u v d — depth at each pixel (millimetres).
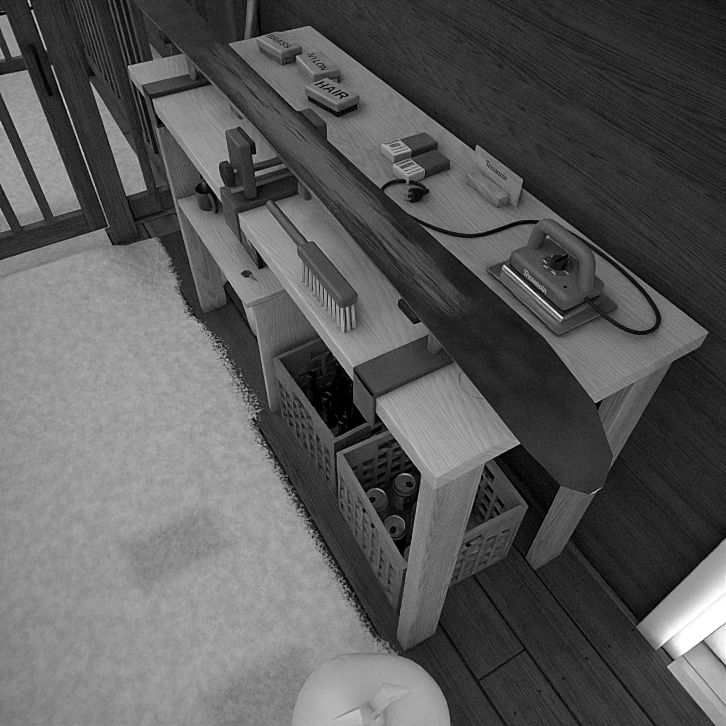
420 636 1455
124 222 2425
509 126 1275
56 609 1533
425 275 870
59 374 2027
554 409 740
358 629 1512
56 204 2463
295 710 1194
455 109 1409
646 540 1394
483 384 750
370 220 950
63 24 1879
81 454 1827
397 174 1263
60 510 1708
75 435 1871
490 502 1585
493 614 1540
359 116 1434
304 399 1626
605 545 1544
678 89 922
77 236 2494
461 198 1223
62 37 1901
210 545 1648
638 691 1426
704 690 1421
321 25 1804
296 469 1808
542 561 1588
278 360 1714
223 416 1925
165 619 1519
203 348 2110
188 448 1844
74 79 1997
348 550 1648
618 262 1100
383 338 976
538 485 1719
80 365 2052
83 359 2069
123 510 1709
